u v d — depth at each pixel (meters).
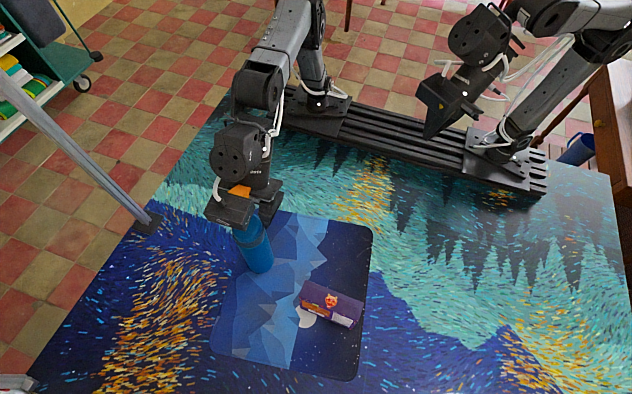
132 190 1.785
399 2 2.857
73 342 0.698
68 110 2.079
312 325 0.729
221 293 0.761
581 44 0.643
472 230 0.865
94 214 1.703
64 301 1.473
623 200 1.138
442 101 0.504
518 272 0.809
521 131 0.787
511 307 0.764
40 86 1.863
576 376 0.693
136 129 2.013
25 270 1.540
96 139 1.963
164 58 2.371
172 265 0.792
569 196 0.931
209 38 2.510
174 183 0.915
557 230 0.873
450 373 0.689
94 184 1.798
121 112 2.083
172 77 2.268
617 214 1.737
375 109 1.033
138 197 1.764
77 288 1.504
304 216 0.871
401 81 2.317
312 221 0.864
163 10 2.688
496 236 0.858
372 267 0.804
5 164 1.850
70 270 1.547
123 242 0.819
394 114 1.024
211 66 2.340
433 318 0.746
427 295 0.773
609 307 0.771
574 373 0.696
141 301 0.746
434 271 0.804
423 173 0.958
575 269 0.817
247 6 2.755
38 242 1.614
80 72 2.040
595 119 1.353
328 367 0.687
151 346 0.699
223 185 0.543
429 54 2.487
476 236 0.857
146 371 0.674
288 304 0.752
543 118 0.765
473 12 0.476
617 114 1.216
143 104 2.126
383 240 0.843
